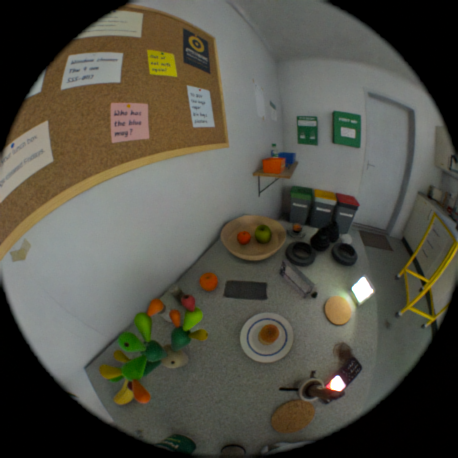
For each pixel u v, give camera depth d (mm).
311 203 1881
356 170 1236
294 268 354
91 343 140
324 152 1411
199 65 279
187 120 342
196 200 482
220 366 195
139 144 247
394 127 588
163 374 160
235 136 609
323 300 298
